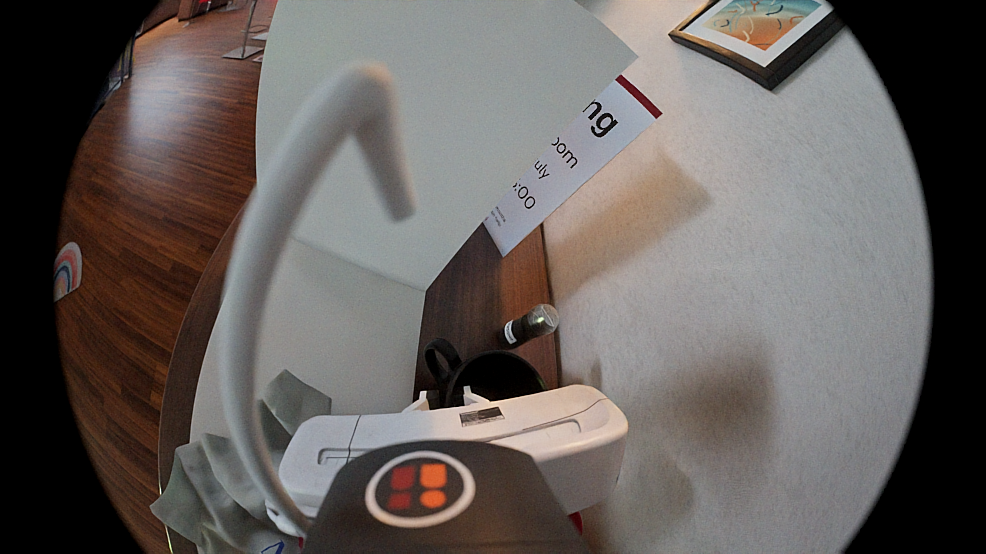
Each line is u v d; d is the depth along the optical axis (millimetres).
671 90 302
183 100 696
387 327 264
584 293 387
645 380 260
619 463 109
